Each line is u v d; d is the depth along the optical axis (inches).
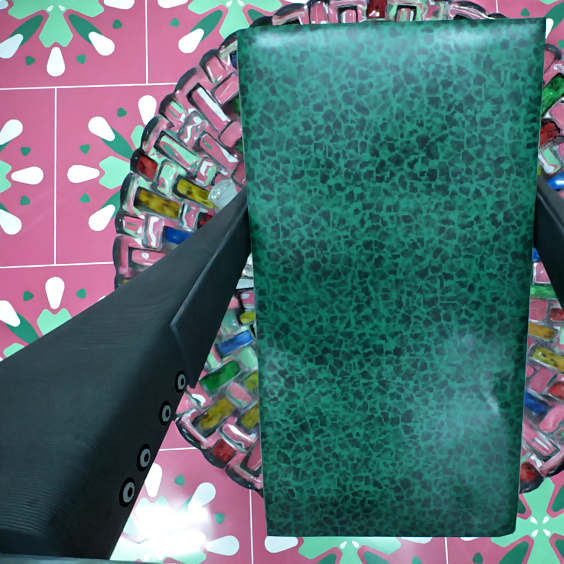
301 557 12.84
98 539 2.70
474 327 5.37
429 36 4.80
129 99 13.87
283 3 14.26
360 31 4.81
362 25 4.80
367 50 4.84
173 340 3.63
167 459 12.98
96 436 2.76
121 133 13.77
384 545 12.93
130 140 13.76
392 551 12.92
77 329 3.51
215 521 12.87
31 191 13.55
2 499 2.38
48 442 2.65
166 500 12.89
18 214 13.48
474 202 5.11
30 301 13.27
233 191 11.45
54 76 13.88
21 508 2.35
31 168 13.61
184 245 4.57
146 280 4.05
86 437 2.72
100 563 2.32
